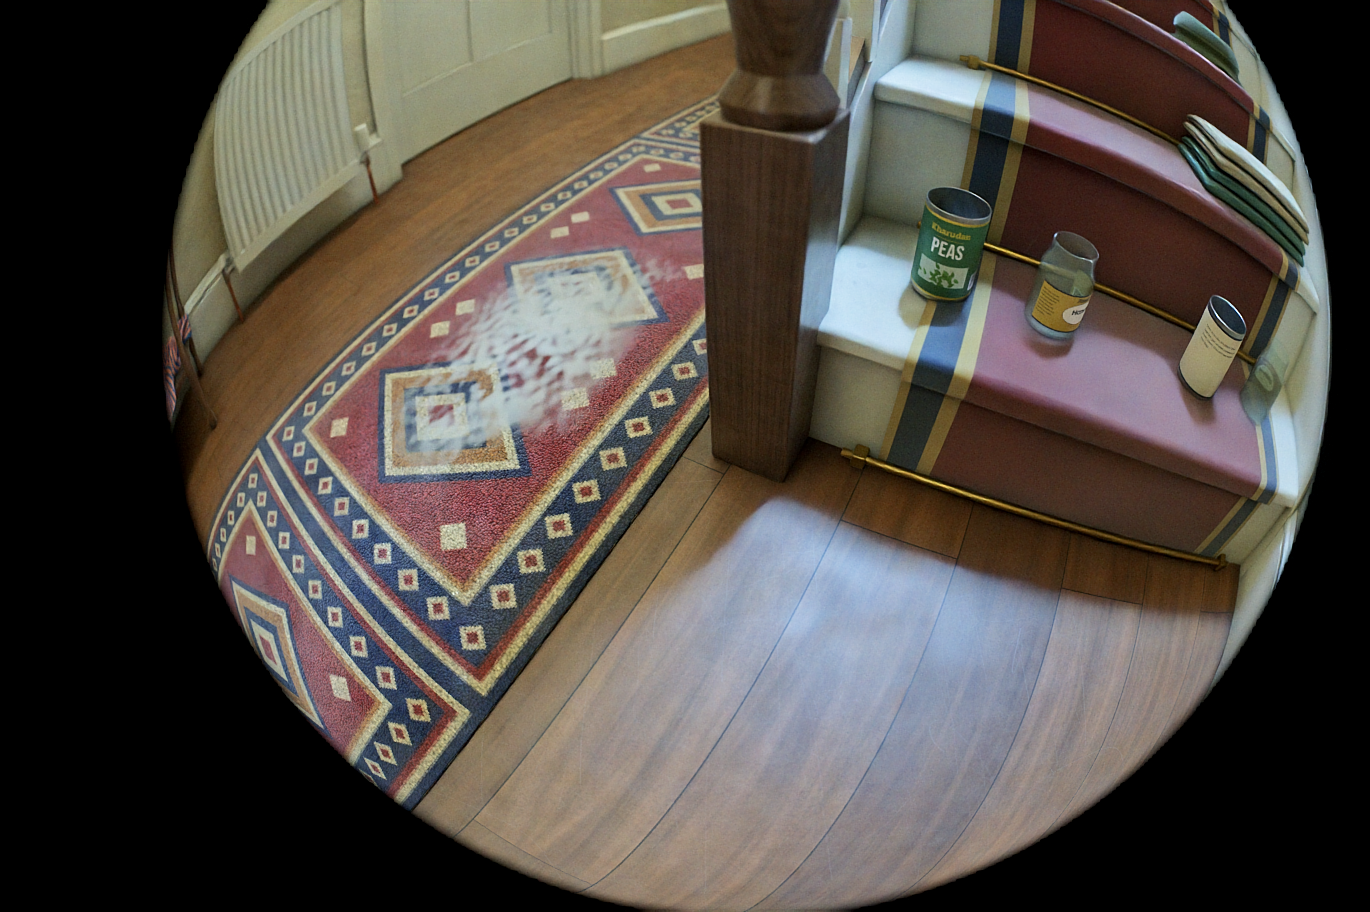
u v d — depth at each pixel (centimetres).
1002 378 50.6
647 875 25.9
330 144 99.8
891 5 59.6
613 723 42.3
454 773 32.4
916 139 65.1
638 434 70.7
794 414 59.5
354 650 40.9
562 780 35.7
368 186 126.4
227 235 72.9
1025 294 61.2
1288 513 32.9
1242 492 38.5
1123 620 46.7
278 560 46.3
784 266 46.5
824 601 54.2
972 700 43.3
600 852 28.1
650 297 92.1
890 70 66.4
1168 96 57.1
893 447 64.6
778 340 51.9
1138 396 48.2
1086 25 58.9
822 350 61.7
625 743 40.6
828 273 53.9
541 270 98.1
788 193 42.0
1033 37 65.5
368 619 45.2
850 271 64.5
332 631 41.7
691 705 44.7
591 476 65.5
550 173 131.8
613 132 152.4
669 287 94.2
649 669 47.7
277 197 87.9
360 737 29.8
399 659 42.3
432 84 144.2
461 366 78.9
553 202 118.4
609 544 58.5
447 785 30.3
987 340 54.8
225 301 82.6
